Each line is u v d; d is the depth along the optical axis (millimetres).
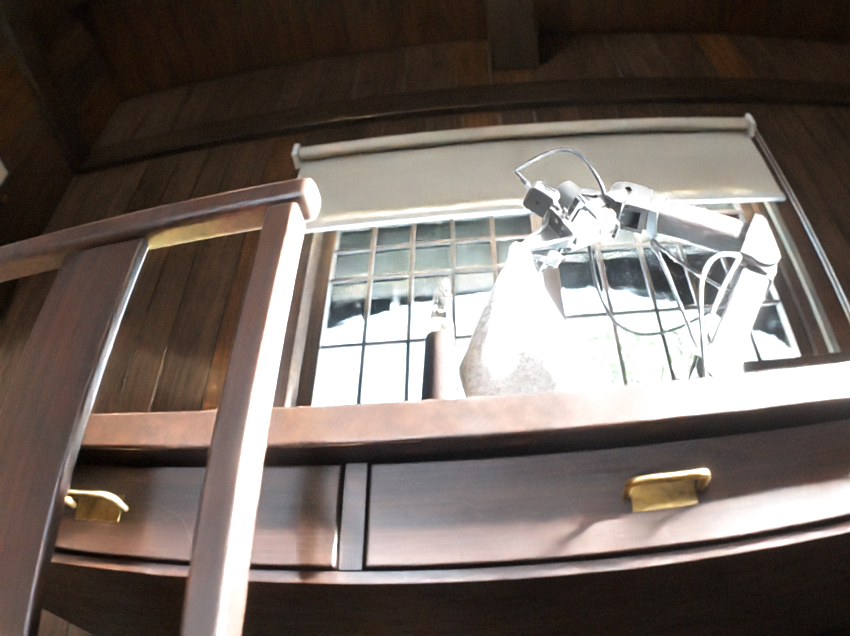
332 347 1772
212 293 1824
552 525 553
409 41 2591
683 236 1070
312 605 610
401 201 1891
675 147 1921
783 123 2029
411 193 1909
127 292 641
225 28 2504
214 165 2236
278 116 2324
